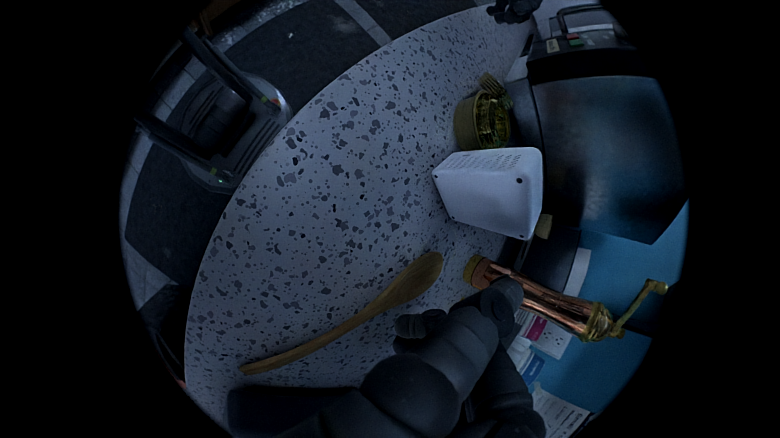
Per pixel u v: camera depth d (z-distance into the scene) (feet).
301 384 0.332
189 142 0.825
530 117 0.657
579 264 0.903
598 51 0.203
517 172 0.264
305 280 0.321
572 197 0.846
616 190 0.536
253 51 1.541
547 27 0.532
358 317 0.374
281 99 1.604
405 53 0.348
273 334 0.282
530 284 0.505
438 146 0.479
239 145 1.436
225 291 0.215
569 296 0.395
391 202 0.419
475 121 0.422
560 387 0.585
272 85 1.483
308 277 0.324
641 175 0.349
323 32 2.110
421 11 3.110
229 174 1.360
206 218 1.735
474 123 0.423
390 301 0.424
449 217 0.572
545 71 0.427
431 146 0.462
